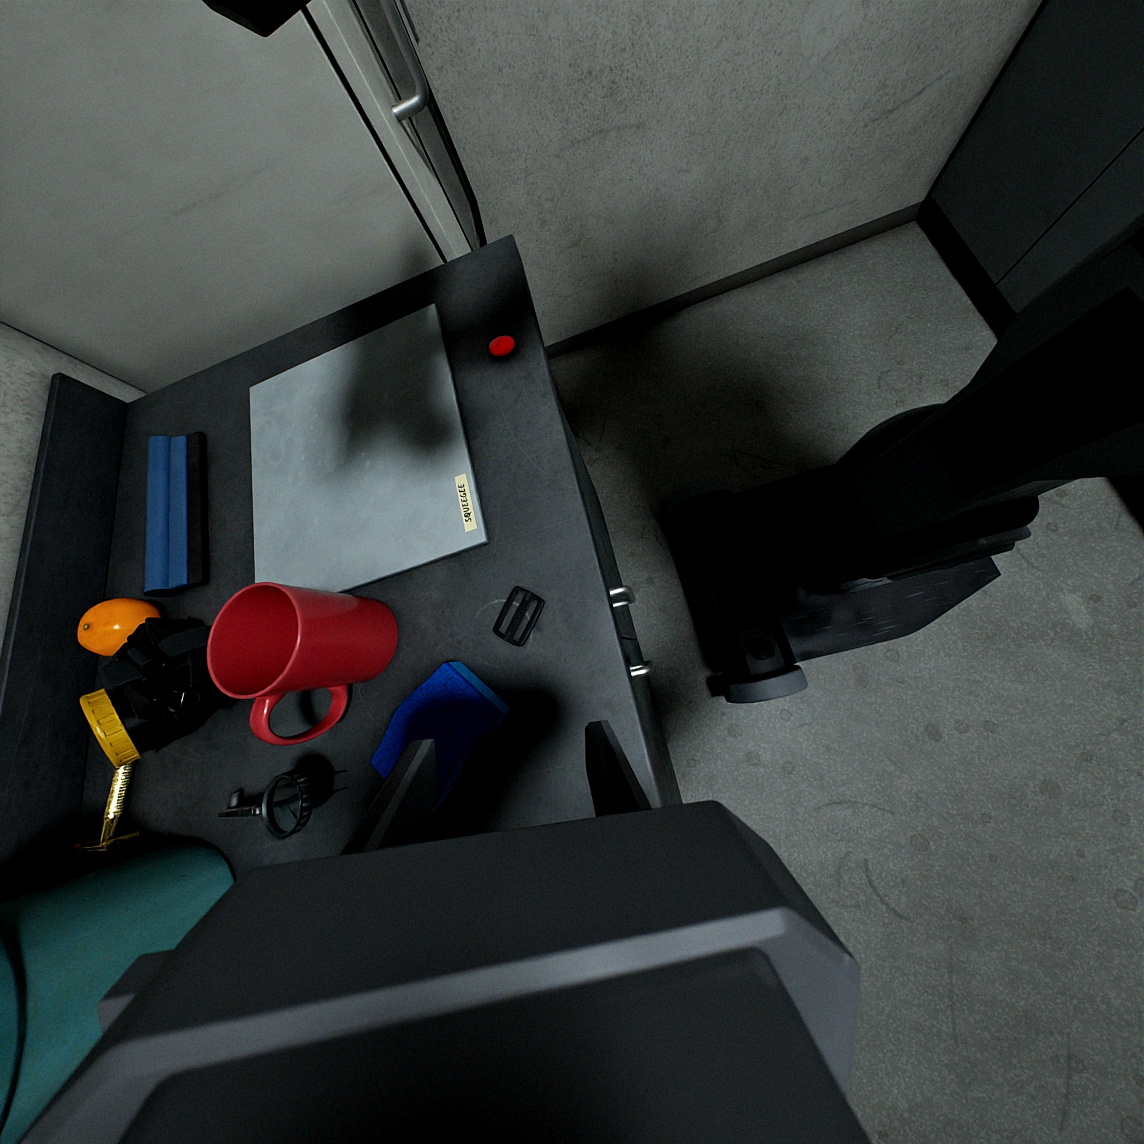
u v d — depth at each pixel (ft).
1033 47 2.684
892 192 3.627
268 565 1.235
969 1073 2.530
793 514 3.039
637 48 2.374
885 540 1.518
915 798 2.910
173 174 1.125
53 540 1.317
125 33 0.893
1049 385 1.028
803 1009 0.189
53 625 1.263
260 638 0.954
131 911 0.849
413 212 1.349
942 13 2.546
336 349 1.394
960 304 3.669
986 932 2.662
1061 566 3.036
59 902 0.801
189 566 1.299
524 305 1.280
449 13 2.090
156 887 0.911
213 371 1.563
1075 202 2.698
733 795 3.172
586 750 0.442
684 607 3.596
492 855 0.215
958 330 3.618
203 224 1.247
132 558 1.419
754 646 2.706
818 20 2.443
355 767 1.042
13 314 1.356
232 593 1.276
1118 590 2.924
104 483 1.493
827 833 2.979
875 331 3.791
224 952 0.169
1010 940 2.627
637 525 3.877
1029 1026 2.518
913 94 2.934
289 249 1.366
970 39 2.706
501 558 1.088
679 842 0.222
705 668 3.438
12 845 1.075
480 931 0.176
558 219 3.176
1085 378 0.951
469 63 2.273
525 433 1.165
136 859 0.974
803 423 3.741
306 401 1.367
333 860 0.214
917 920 2.753
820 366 3.833
